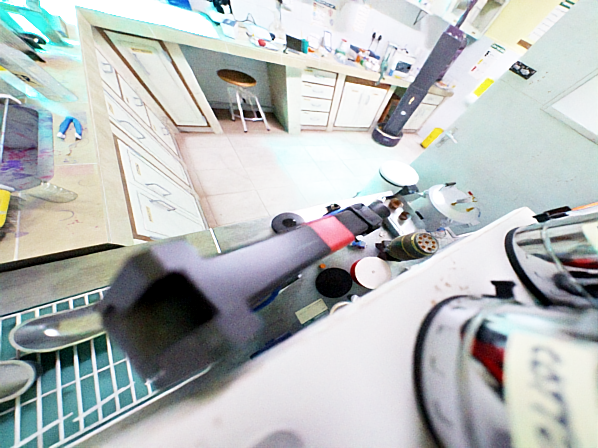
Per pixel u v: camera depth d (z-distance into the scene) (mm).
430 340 119
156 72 1155
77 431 262
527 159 889
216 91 1783
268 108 2161
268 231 529
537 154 852
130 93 1056
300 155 1945
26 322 265
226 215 1311
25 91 511
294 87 1582
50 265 348
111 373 283
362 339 119
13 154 542
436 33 2062
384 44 1961
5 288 315
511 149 919
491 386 79
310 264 133
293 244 136
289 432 82
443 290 162
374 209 337
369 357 115
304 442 87
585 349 69
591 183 764
